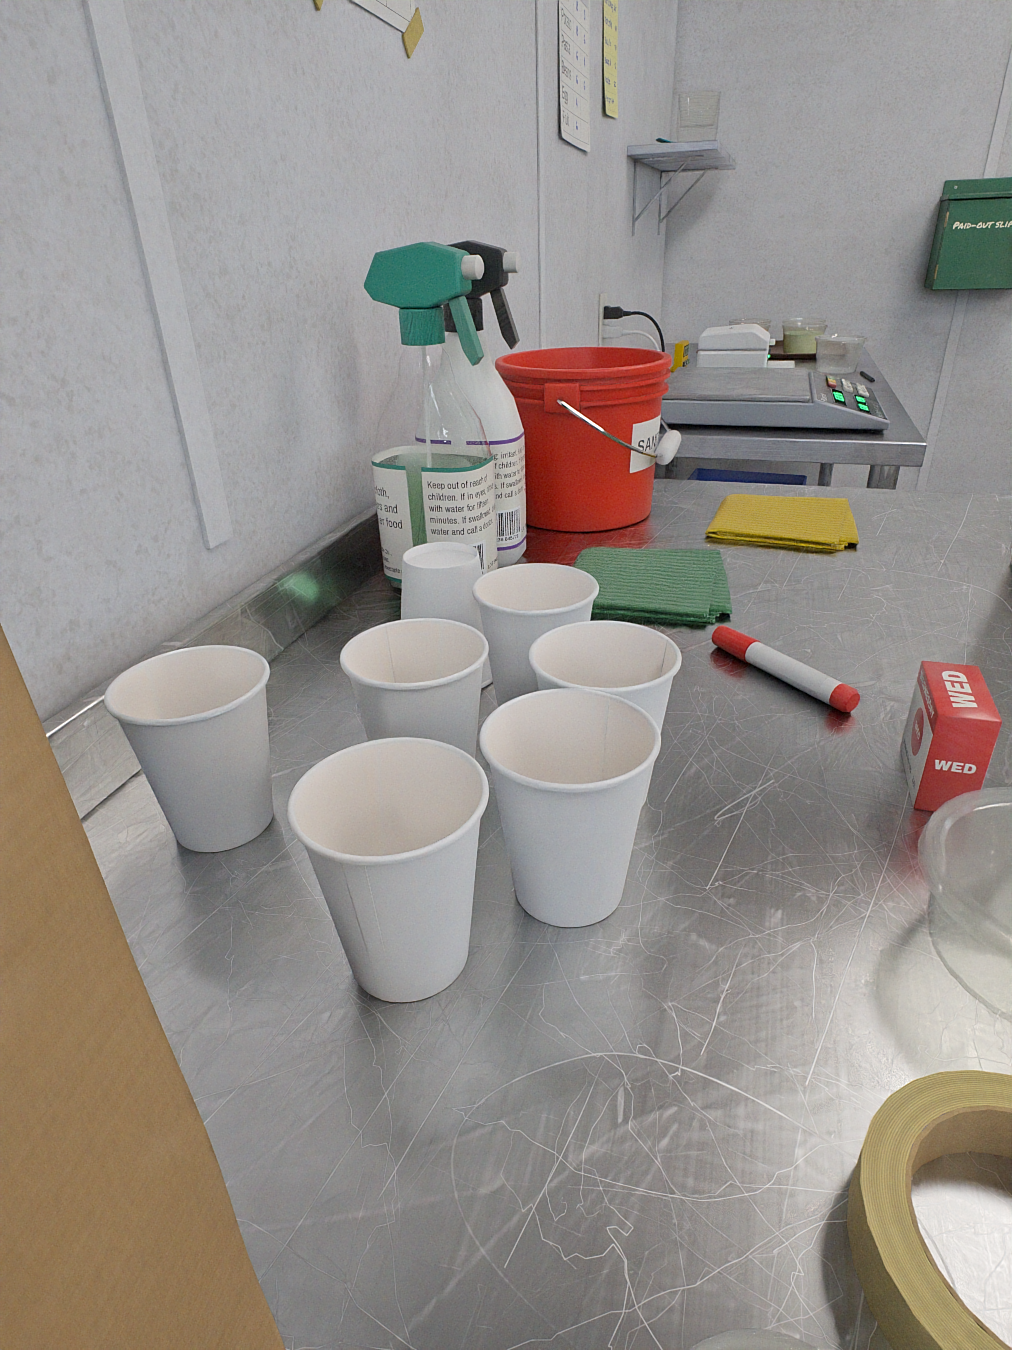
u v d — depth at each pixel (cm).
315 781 33.4
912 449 130.8
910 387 248.4
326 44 62.9
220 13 51.3
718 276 249.6
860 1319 23.5
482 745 34.5
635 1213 26.3
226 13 51.8
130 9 44.5
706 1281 24.5
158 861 42.2
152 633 51.8
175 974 35.6
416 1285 24.7
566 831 33.5
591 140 146.6
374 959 32.2
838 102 221.2
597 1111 29.4
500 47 98.3
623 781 32.1
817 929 36.7
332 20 63.3
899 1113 26.5
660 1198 26.7
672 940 36.4
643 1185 27.1
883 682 56.3
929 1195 26.5
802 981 34.2
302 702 56.5
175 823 41.9
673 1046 31.6
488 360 71.3
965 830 42.3
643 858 41.2
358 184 70.0
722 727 51.9
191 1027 33.1
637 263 207.2
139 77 45.7
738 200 238.7
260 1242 25.9
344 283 69.6
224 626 55.9
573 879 35.2
